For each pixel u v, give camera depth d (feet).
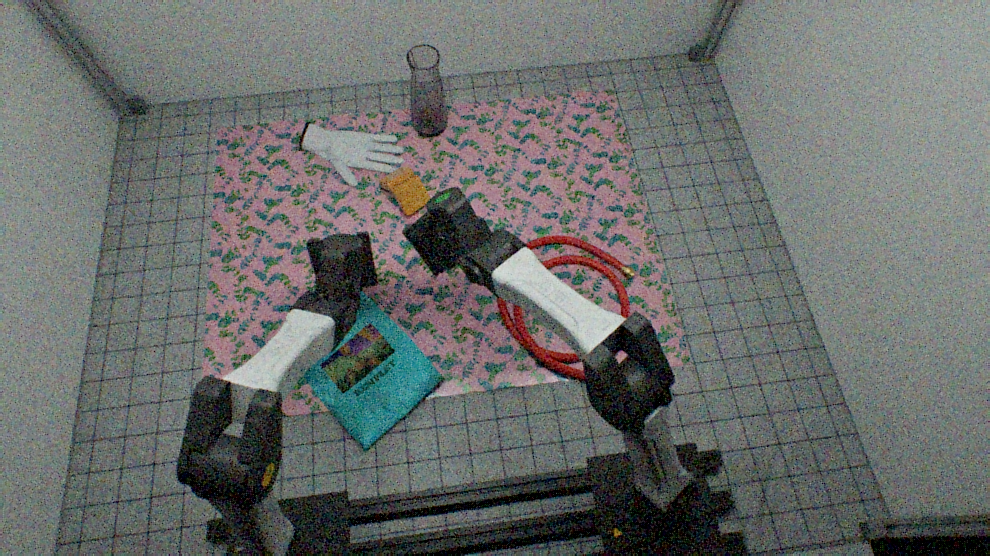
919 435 3.040
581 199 4.155
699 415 3.548
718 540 3.156
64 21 3.703
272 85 4.465
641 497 2.869
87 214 3.871
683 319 3.801
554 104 4.502
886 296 3.156
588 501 3.343
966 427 2.751
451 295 3.845
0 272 3.054
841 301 3.521
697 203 4.161
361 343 3.661
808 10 3.510
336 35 4.120
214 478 2.060
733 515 3.319
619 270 3.887
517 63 4.594
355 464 3.414
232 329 3.735
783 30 3.772
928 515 2.999
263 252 3.961
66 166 3.709
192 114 4.444
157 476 3.377
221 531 3.170
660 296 3.855
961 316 2.708
